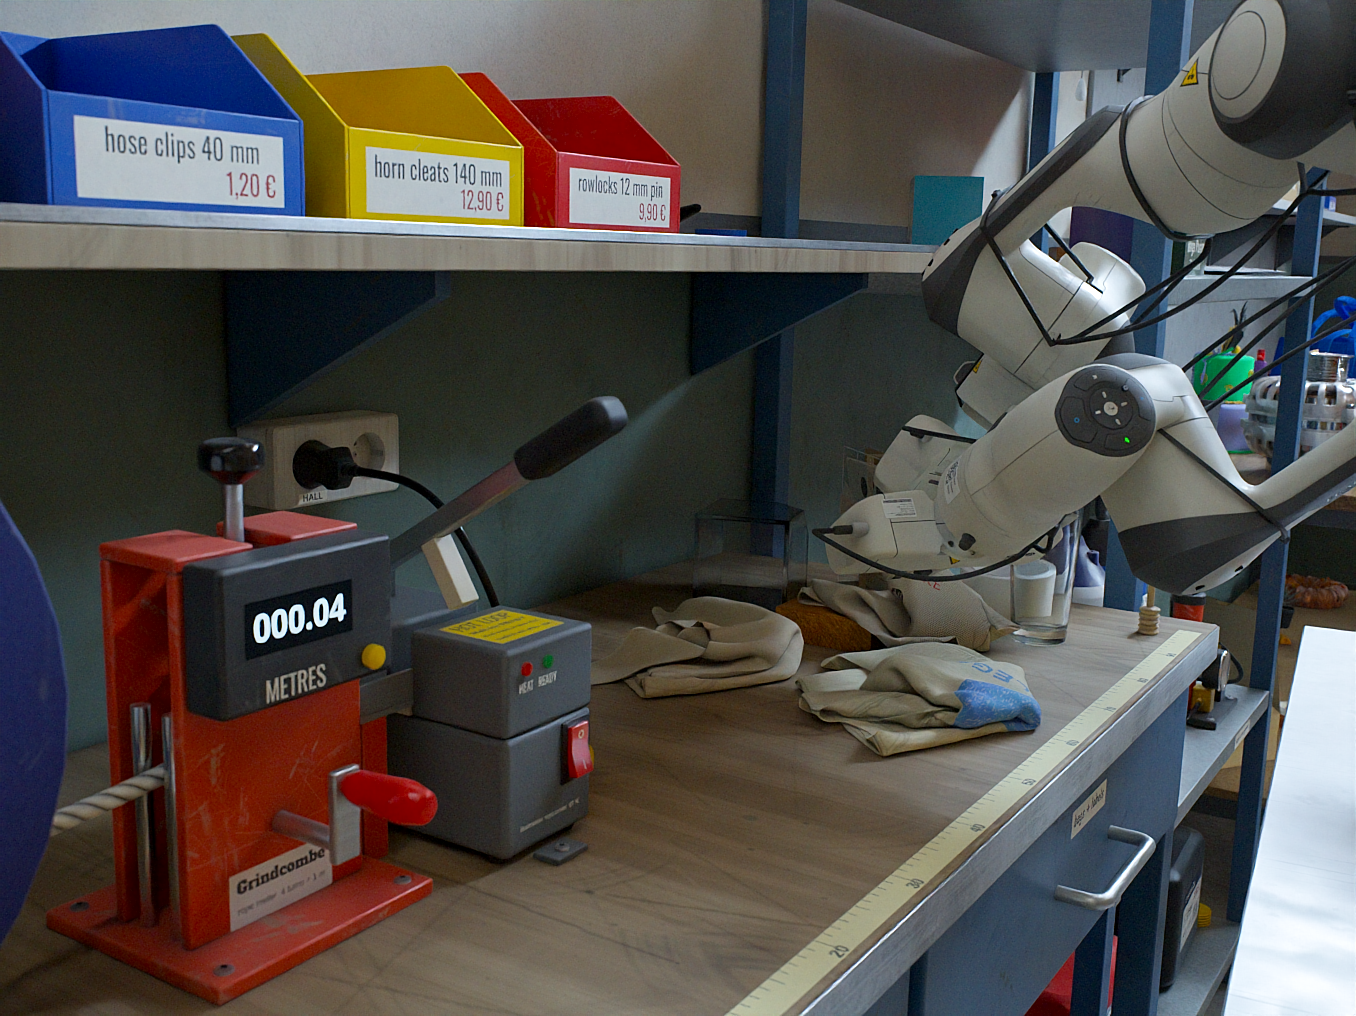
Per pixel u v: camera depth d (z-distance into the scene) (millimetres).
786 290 1565
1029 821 965
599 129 1170
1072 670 1269
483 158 935
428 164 892
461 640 827
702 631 1269
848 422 2029
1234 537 997
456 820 845
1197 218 977
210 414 1080
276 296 1043
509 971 716
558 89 1388
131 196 715
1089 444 959
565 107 1186
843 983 724
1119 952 1489
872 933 766
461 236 901
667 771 997
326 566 716
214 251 741
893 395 2151
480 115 981
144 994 685
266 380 1062
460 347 1311
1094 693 1203
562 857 843
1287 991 815
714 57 1618
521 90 1341
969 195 1741
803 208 1840
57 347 965
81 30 953
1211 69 842
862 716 1103
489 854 835
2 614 529
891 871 844
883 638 1276
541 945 744
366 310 995
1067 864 1086
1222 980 2511
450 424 1312
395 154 868
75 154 686
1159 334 1501
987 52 2240
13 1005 672
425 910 779
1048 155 1068
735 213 1698
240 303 1066
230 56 825
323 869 778
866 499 1126
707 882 823
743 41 1667
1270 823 1060
